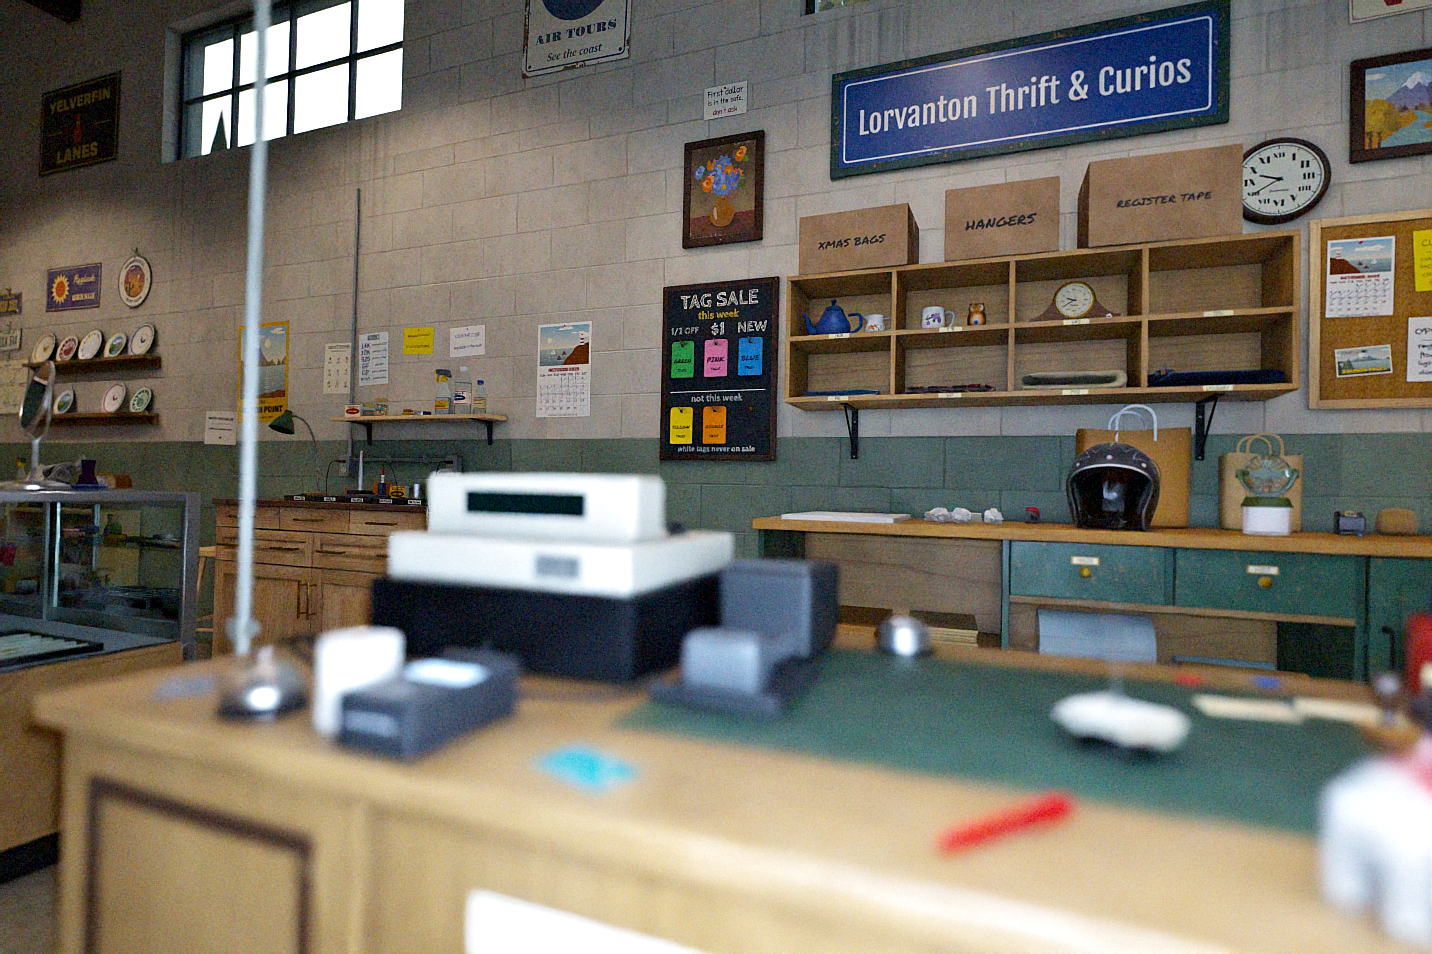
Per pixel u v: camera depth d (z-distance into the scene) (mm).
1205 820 536
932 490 2811
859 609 2750
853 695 845
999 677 943
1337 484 2340
